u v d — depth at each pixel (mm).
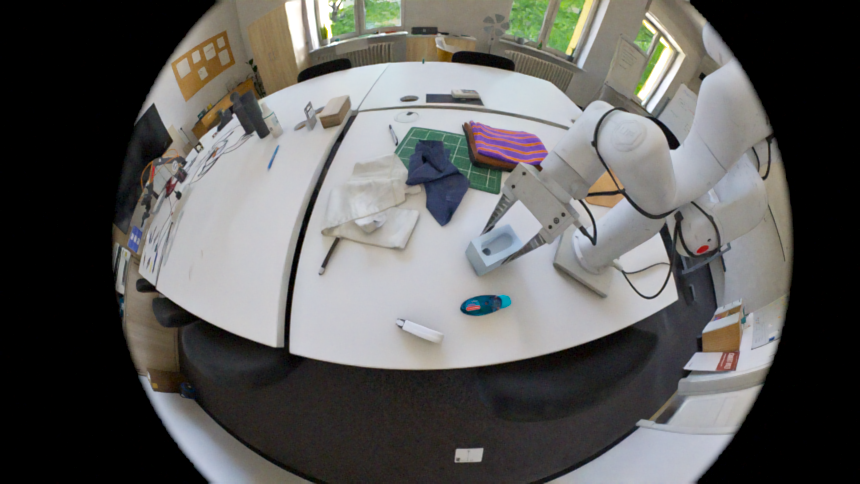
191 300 196
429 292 346
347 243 368
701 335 893
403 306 331
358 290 332
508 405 209
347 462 533
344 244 366
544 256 400
